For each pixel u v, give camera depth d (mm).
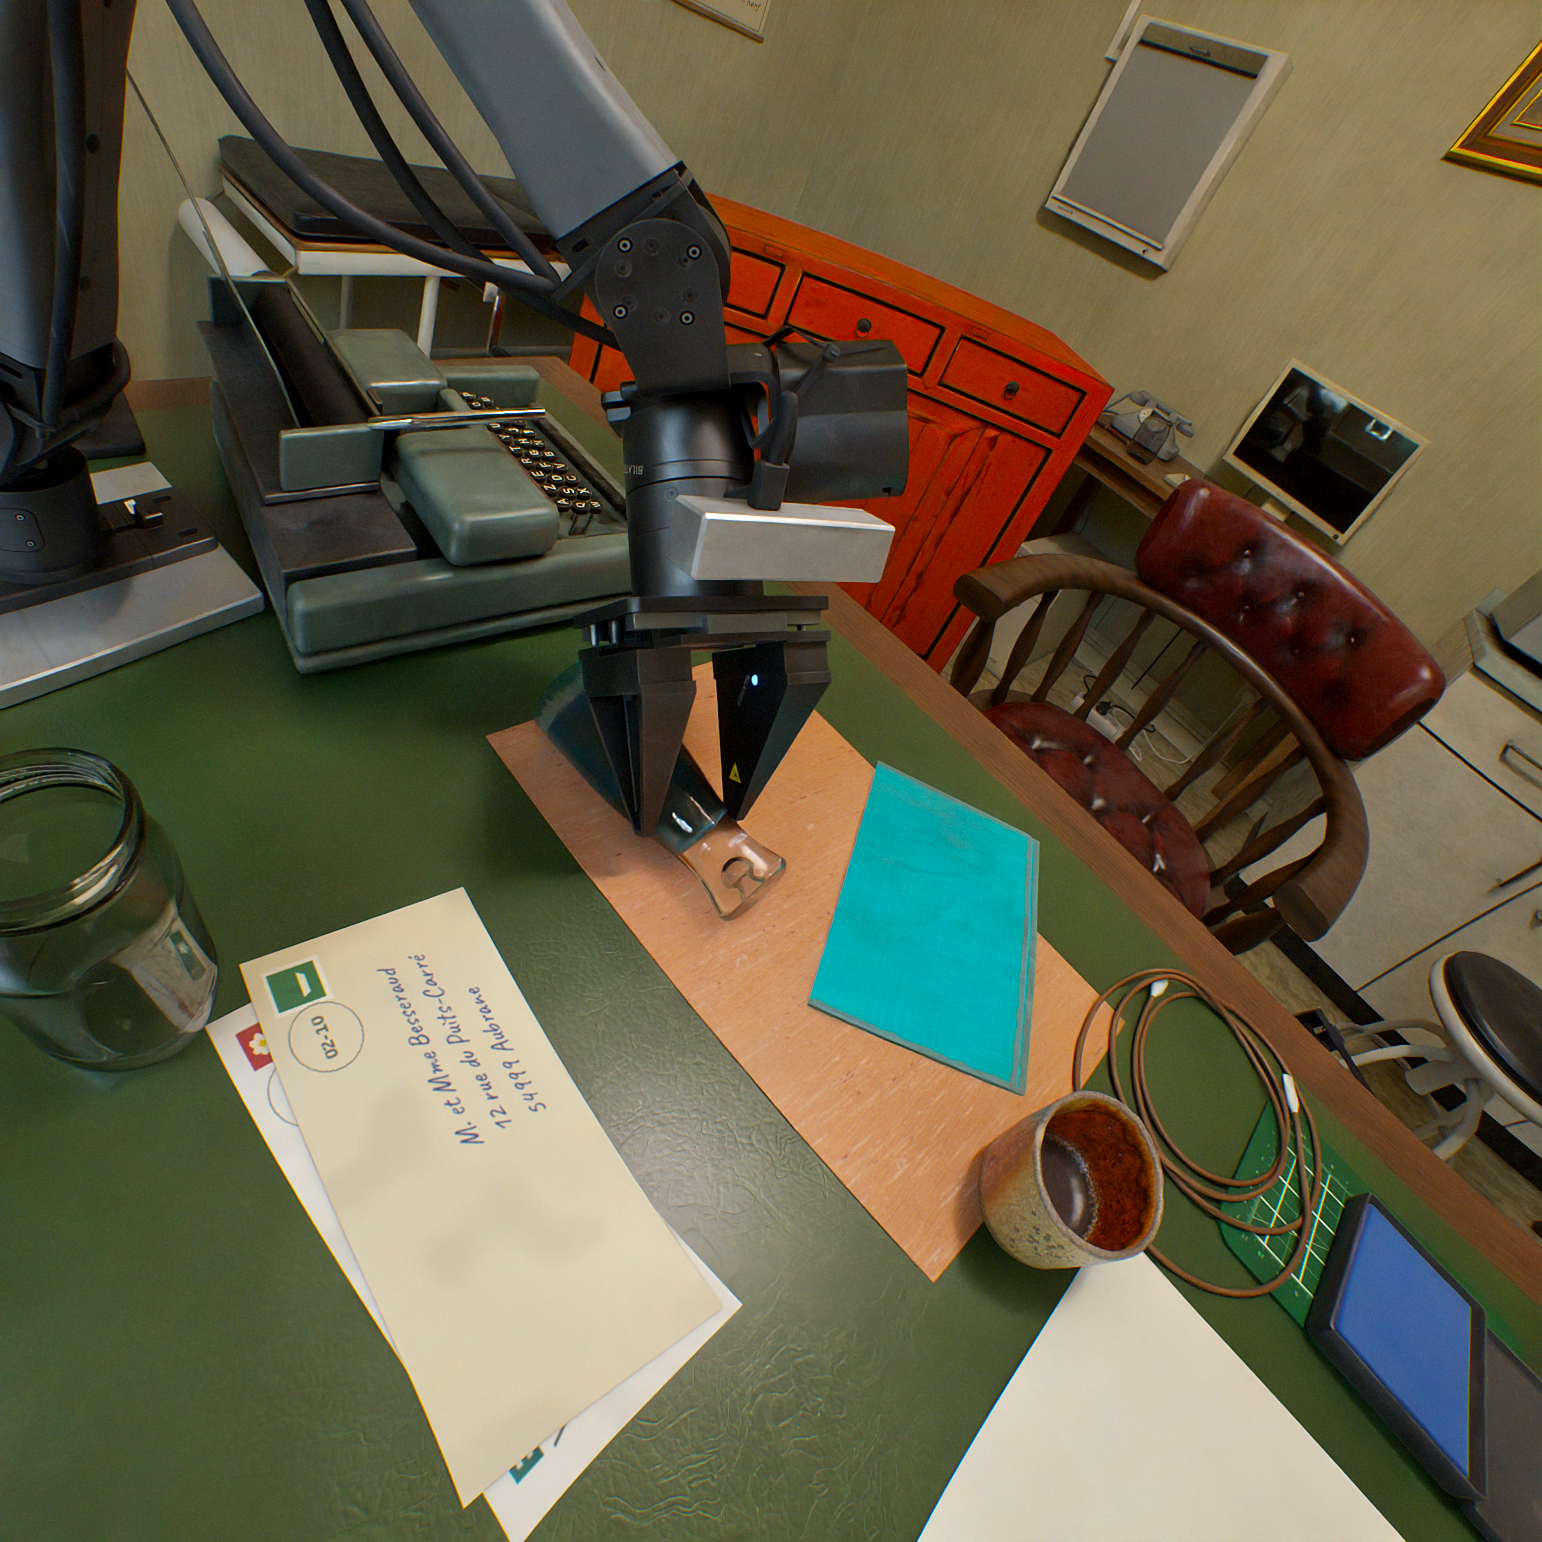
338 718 400
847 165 2455
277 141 200
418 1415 208
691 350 291
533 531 432
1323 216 1598
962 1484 239
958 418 1418
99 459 475
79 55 204
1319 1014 1107
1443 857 1407
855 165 2434
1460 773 1346
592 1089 313
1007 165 2085
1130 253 1944
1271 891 956
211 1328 205
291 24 1379
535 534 435
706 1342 253
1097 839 554
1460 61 1385
